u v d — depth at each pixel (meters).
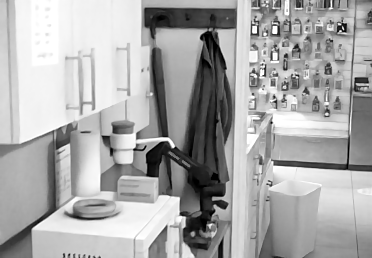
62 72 1.702
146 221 2.117
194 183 3.303
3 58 1.462
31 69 1.527
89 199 2.241
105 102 2.035
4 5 1.440
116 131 2.687
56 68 1.664
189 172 3.233
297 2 7.586
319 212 5.985
